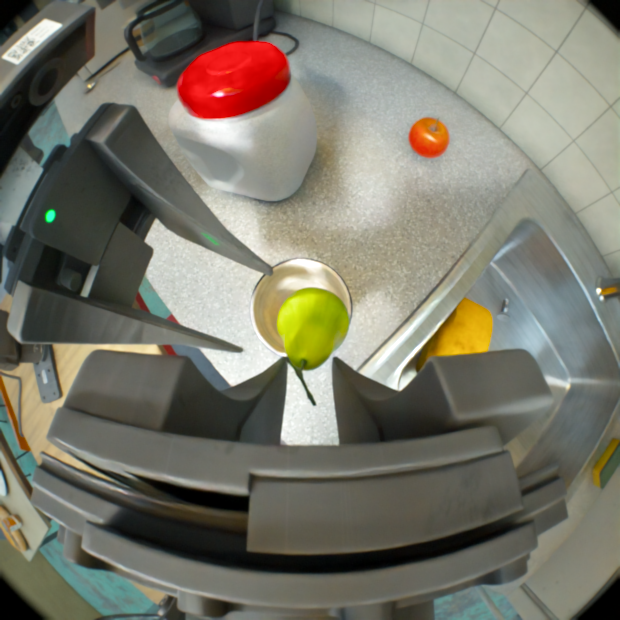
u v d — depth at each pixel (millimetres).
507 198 340
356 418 79
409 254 335
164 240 349
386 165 353
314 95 375
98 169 82
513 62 224
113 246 116
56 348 326
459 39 260
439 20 249
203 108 183
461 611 904
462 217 340
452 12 218
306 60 391
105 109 67
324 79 381
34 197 61
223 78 173
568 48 124
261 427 77
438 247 335
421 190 346
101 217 98
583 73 136
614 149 176
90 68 399
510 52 213
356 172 352
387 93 374
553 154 298
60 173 63
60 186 65
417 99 371
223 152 248
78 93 431
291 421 313
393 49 377
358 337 324
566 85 179
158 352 320
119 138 73
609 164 203
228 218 349
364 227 341
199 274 340
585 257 324
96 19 269
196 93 173
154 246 348
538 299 443
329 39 403
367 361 317
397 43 356
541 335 477
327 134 363
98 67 418
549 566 258
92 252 100
